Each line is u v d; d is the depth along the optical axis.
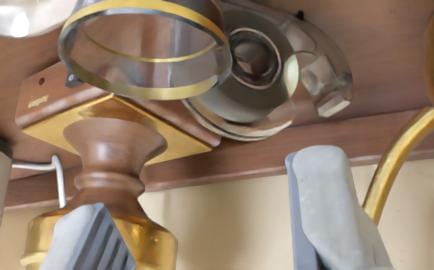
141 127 0.348
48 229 0.325
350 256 0.089
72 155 0.540
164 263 0.336
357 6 0.267
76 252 0.124
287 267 0.434
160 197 0.529
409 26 0.275
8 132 0.494
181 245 0.502
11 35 0.304
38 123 0.361
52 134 0.376
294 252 0.098
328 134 0.403
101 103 0.322
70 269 0.120
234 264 0.464
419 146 0.357
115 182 0.351
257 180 0.467
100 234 0.132
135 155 0.361
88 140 0.356
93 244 0.128
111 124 0.345
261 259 0.449
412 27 0.275
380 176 0.257
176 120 0.348
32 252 0.327
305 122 0.414
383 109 0.374
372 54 0.309
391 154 0.256
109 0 0.157
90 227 0.131
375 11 0.268
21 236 0.649
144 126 0.348
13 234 0.659
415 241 0.374
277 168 0.425
